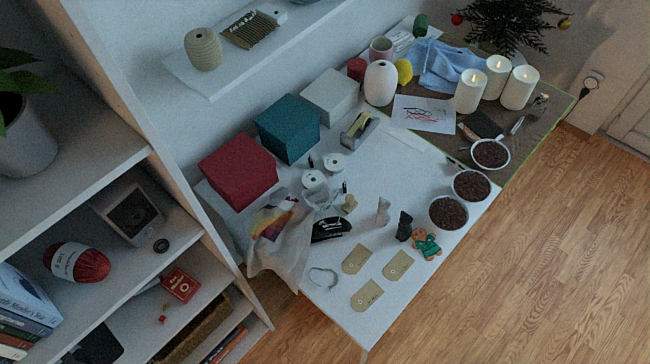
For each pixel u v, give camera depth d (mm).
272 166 1172
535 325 1719
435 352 1680
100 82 596
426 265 1100
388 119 1373
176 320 1103
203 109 1133
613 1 1697
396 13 1616
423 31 1543
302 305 1804
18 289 731
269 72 1251
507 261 1871
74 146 653
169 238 897
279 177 1268
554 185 2071
